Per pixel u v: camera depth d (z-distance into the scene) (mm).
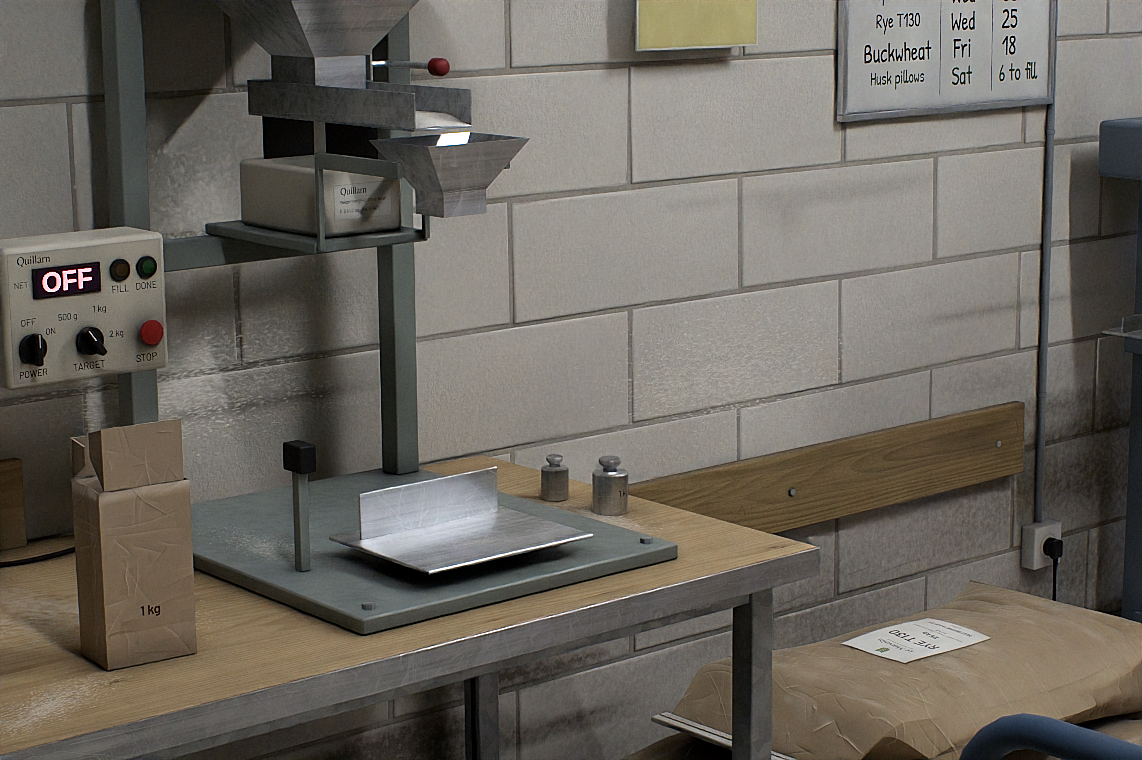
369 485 3290
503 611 2757
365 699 2652
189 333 3216
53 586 2876
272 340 3307
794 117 3925
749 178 3878
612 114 3660
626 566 2917
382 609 2694
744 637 3062
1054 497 4554
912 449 4208
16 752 2302
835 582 4173
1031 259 4398
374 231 3002
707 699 3578
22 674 2537
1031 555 4486
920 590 4329
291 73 2996
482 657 2681
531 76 3542
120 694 2468
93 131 3071
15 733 2350
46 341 2725
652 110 3713
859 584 4213
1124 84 4506
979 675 3515
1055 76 4337
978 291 4310
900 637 3647
